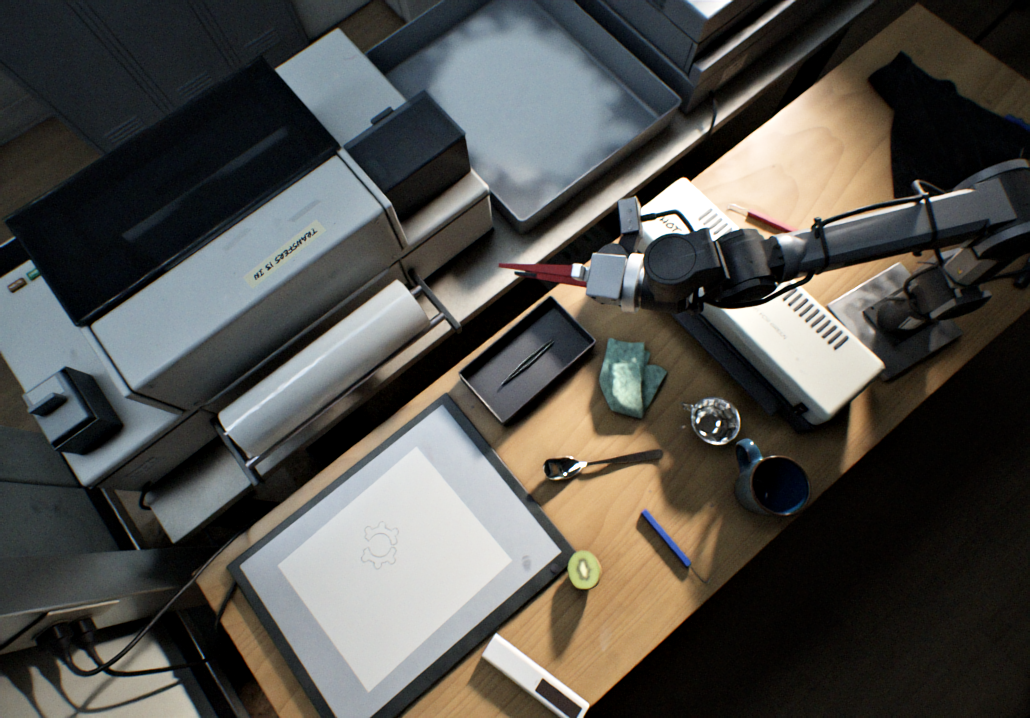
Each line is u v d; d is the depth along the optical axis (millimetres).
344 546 925
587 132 1115
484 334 1742
